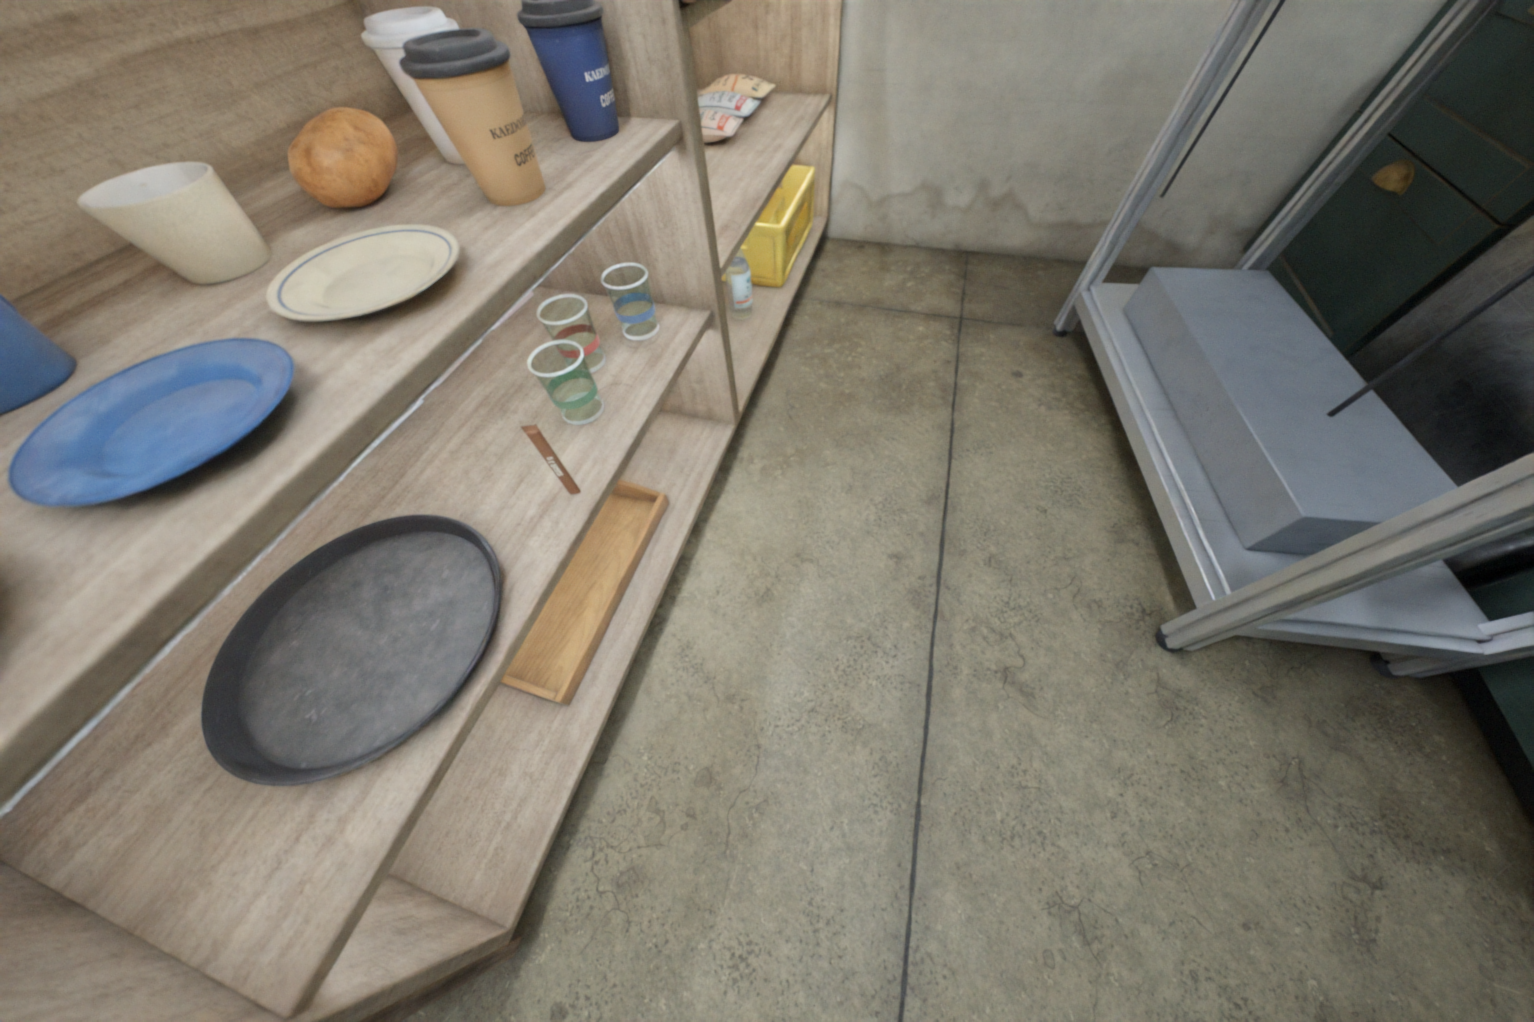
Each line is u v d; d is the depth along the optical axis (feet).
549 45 1.483
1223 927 1.903
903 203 4.813
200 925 1.136
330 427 0.900
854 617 2.721
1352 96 3.412
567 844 2.156
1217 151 3.847
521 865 1.915
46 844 1.246
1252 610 2.026
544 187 1.485
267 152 1.658
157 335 1.110
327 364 1.016
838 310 4.483
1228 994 1.795
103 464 0.844
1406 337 2.741
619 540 2.762
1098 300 3.585
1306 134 3.630
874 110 4.254
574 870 2.100
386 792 1.282
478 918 1.804
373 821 1.245
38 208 1.250
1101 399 3.650
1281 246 3.274
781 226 3.822
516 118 1.300
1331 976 1.810
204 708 1.364
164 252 1.147
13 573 0.738
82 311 1.188
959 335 4.184
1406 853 2.011
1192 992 1.802
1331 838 2.050
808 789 2.240
